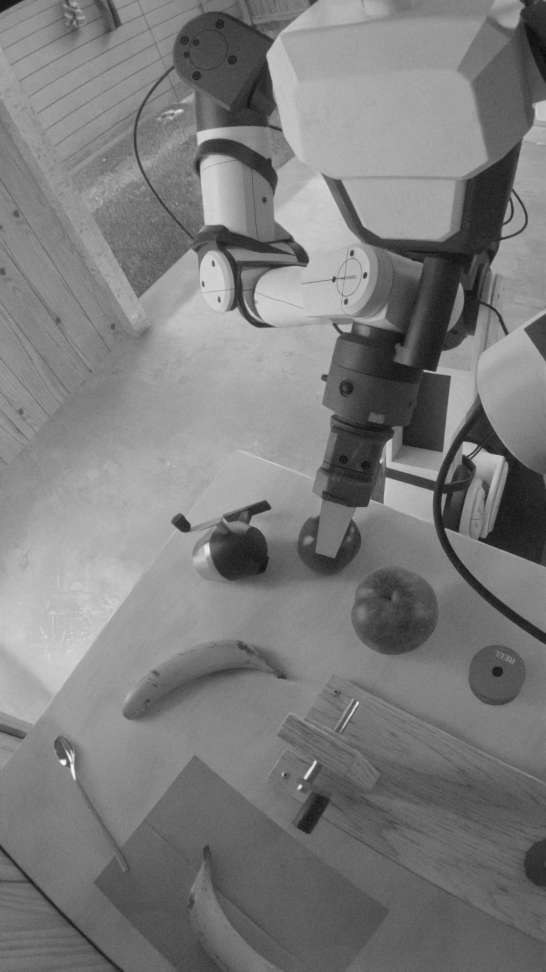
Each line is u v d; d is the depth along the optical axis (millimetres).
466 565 575
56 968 376
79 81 3849
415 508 914
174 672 567
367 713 502
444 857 416
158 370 2328
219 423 2051
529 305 1988
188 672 566
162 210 3237
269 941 424
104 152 4338
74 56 3702
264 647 584
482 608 545
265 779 508
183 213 3115
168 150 3876
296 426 1944
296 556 635
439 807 440
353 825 450
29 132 1711
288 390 2053
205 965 422
